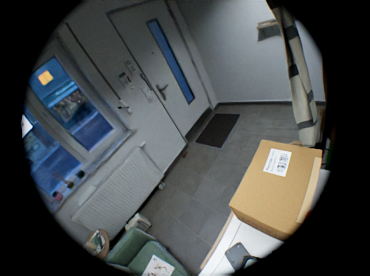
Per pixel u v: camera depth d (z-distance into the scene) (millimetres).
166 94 2009
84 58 1249
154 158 1916
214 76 2516
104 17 1316
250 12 1510
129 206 1560
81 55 1227
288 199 340
